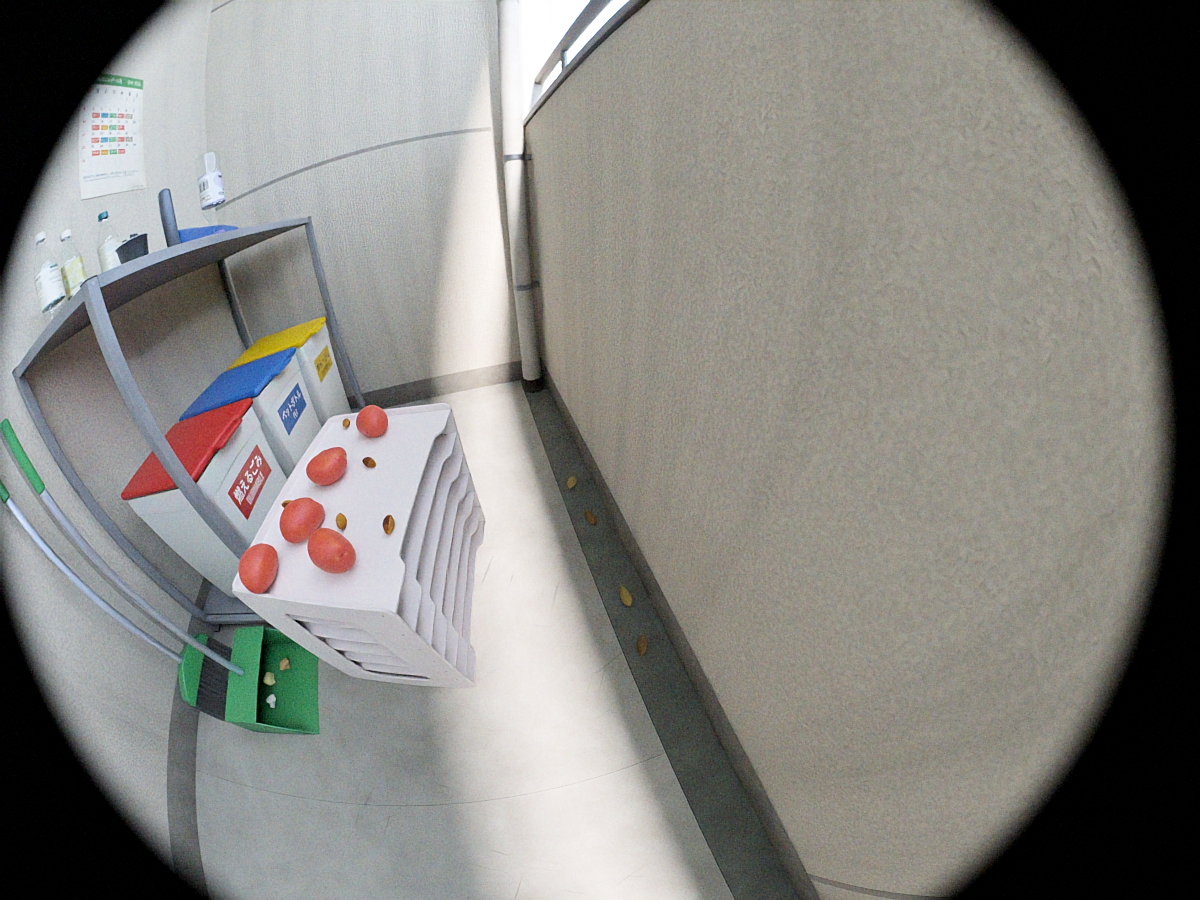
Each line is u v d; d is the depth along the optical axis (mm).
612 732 521
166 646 321
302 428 851
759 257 271
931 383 146
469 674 601
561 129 653
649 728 523
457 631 624
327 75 592
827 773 216
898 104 90
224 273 804
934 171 94
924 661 143
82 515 211
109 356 182
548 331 1299
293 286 1026
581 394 1012
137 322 420
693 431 463
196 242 349
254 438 596
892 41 60
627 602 758
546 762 473
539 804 402
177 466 326
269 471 643
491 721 537
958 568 130
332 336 1208
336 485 531
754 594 374
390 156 893
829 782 208
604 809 393
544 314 1310
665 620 686
